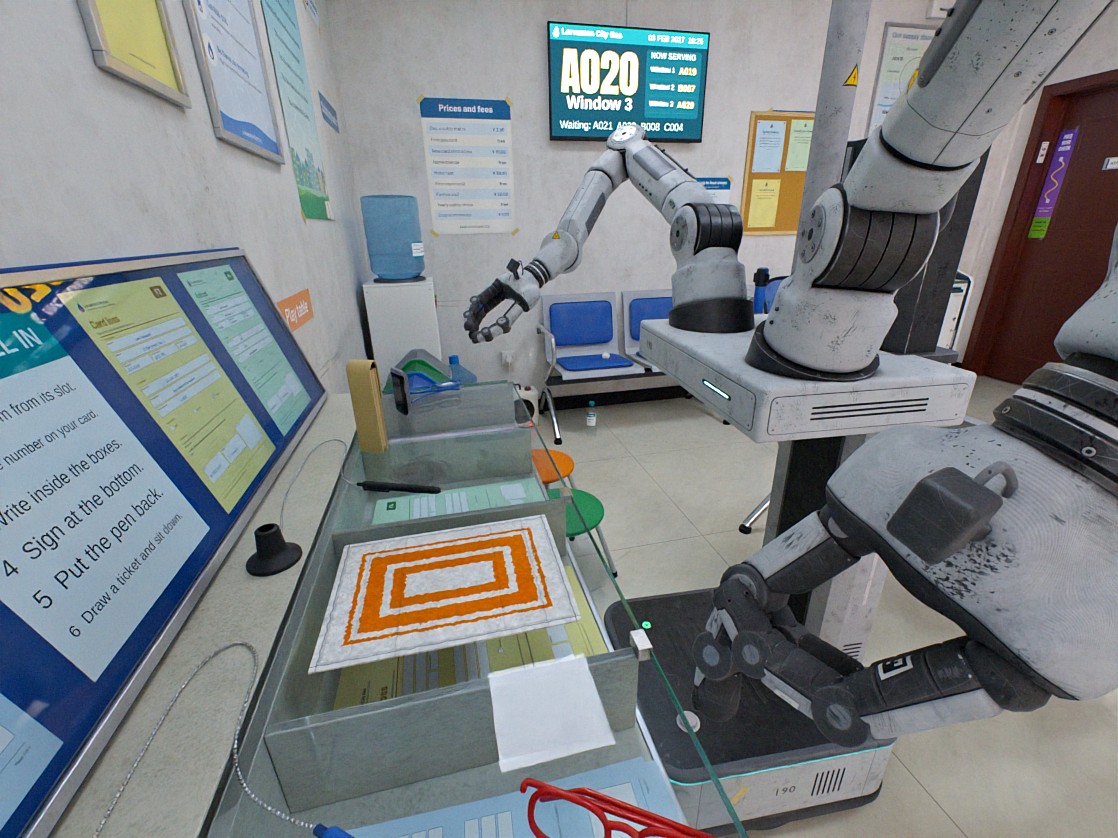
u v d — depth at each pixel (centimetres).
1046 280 359.6
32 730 33.5
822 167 76.3
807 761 95.3
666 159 112.4
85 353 51.2
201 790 34.7
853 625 98.1
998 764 117.8
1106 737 123.4
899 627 158.0
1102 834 104.1
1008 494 17.3
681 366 87.2
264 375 88.8
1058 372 17.9
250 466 72.4
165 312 67.5
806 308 62.1
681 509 225.7
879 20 308.0
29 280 46.9
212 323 78.5
